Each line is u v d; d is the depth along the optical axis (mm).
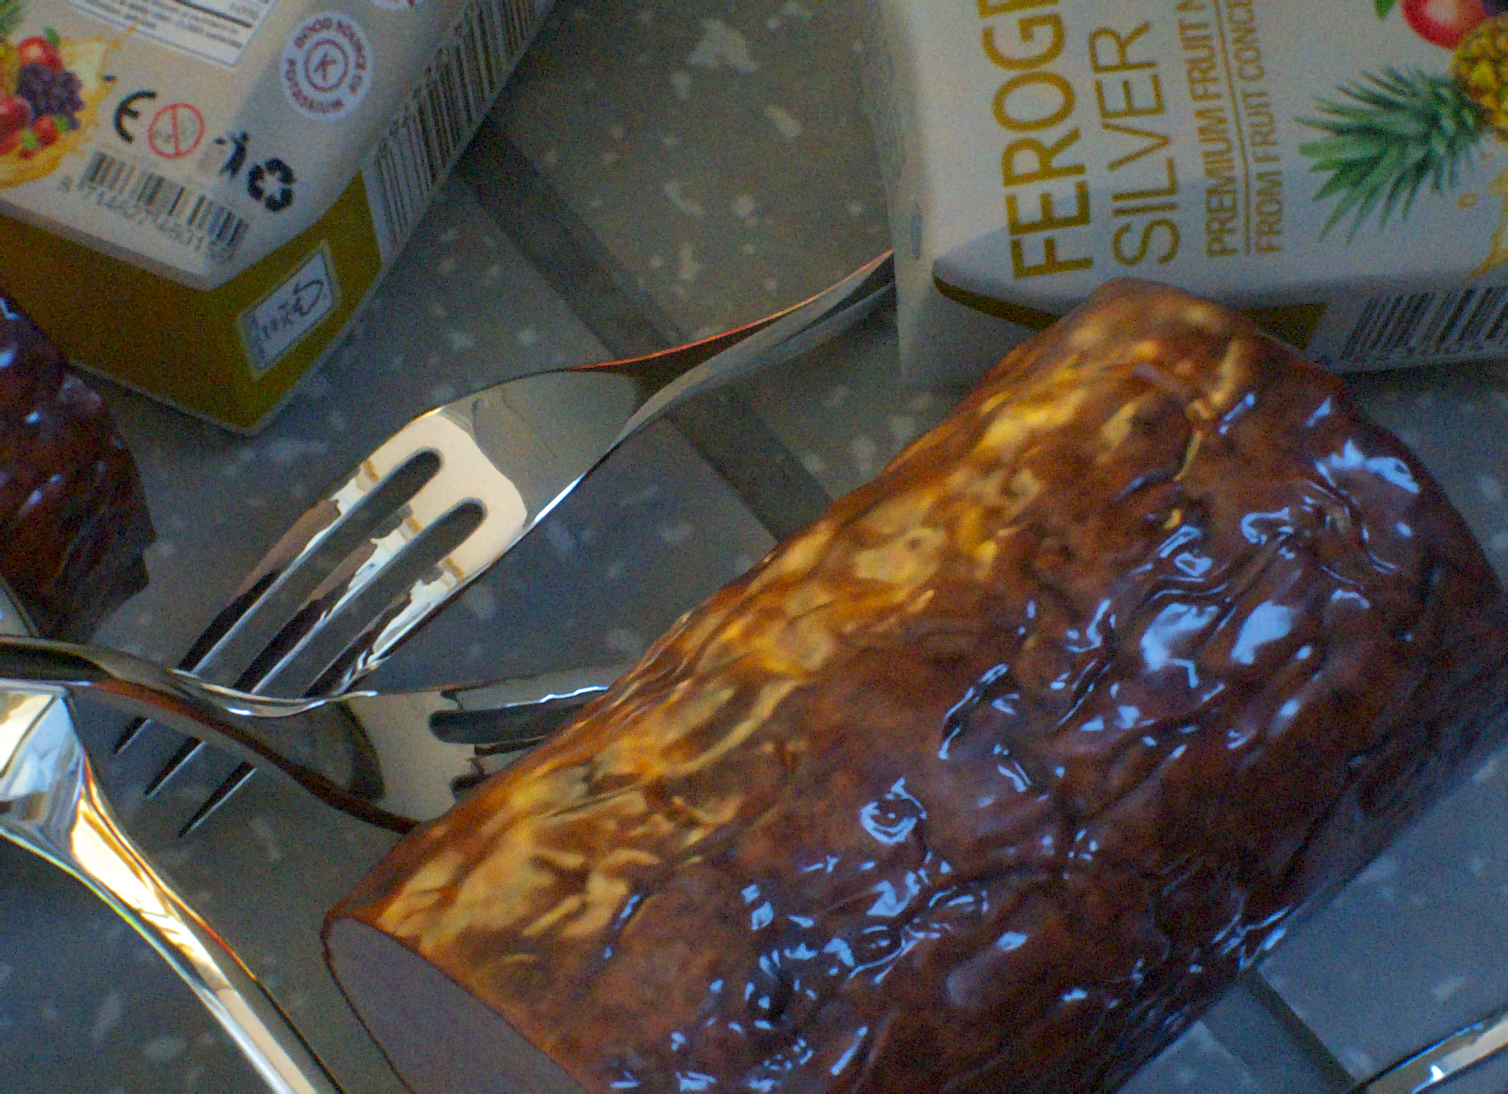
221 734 355
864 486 355
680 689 339
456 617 403
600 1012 319
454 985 324
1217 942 343
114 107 385
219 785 390
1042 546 339
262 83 385
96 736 397
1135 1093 375
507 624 402
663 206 427
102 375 411
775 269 422
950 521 343
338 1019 382
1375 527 343
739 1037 319
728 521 407
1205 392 347
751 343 404
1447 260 378
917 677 332
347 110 391
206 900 388
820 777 327
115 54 388
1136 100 374
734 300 420
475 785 382
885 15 388
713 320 419
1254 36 377
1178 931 339
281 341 399
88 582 373
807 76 434
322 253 395
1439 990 379
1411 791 355
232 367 395
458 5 402
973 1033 328
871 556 343
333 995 383
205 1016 382
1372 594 343
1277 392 345
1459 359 401
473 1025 329
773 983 321
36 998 384
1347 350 394
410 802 374
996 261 372
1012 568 337
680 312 420
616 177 429
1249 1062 378
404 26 396
